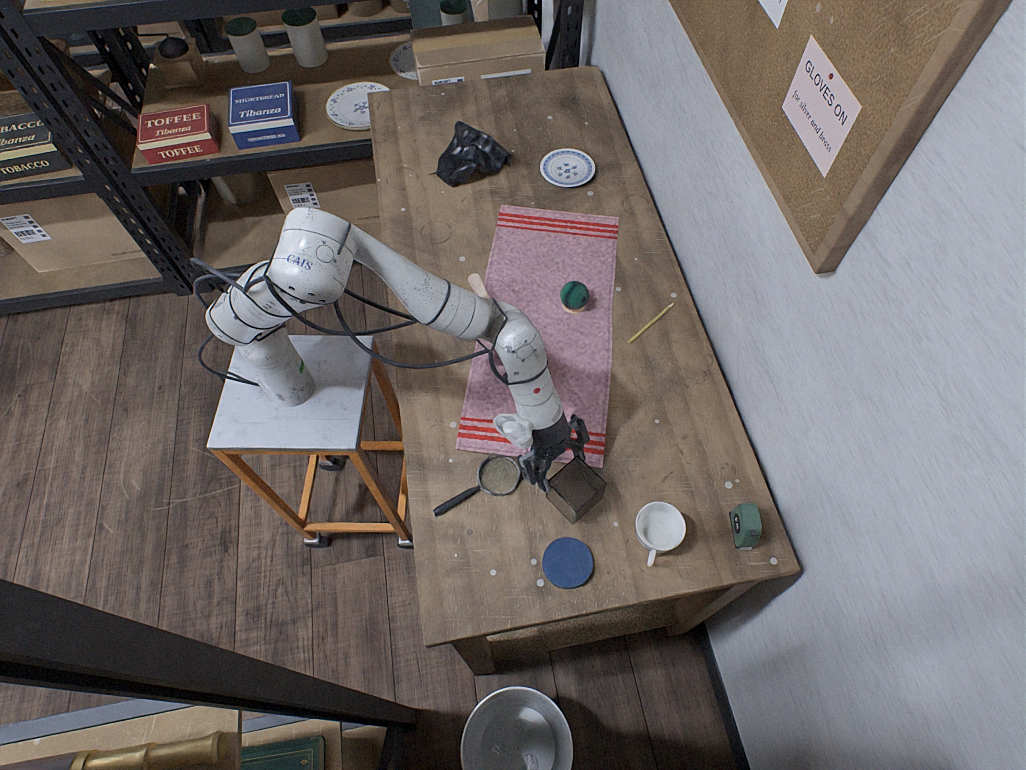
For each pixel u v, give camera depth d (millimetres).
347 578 1960
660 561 1140
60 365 2348
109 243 2390
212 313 1073
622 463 1234
